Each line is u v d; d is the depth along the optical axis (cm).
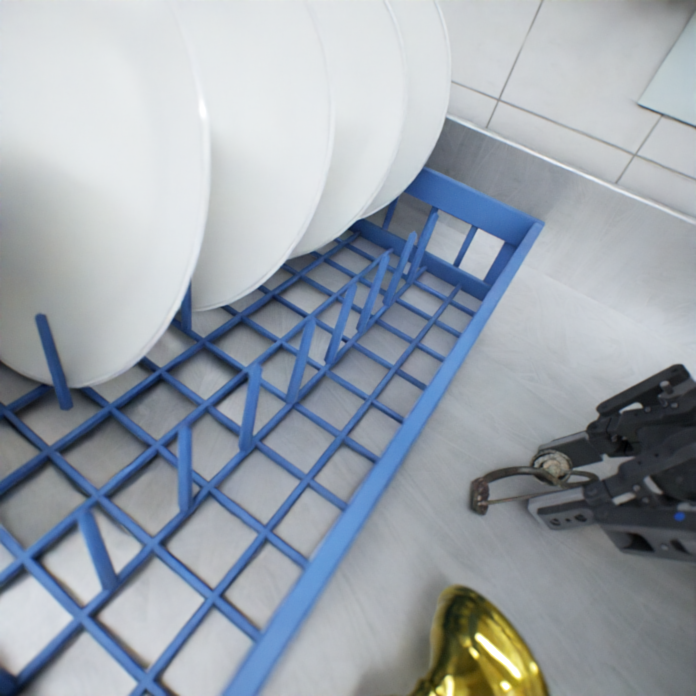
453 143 52.0
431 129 39.7
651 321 50.1
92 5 21.6
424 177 43.2
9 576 20.6
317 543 25.5
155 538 23.1
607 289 50.9
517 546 28.0
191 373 32.2
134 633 20.6
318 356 36.1
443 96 38.4
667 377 28.6
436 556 26.5
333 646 22.0
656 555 22.4
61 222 25.8
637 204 45.3
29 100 25.1
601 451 29.9
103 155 23.5
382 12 32.3
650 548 22.7
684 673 24.6
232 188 31.3
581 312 49.7
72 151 24.4
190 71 18.9
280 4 26.3
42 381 26.9
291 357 35.4
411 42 38.9
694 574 29.2
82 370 25.5
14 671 18.7
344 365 36.0
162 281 22.1
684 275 46.2
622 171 45.9
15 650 19.2
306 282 42.1
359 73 34.9
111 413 27.8
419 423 20.4
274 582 23.6
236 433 29.0
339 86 36.0
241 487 26.9
